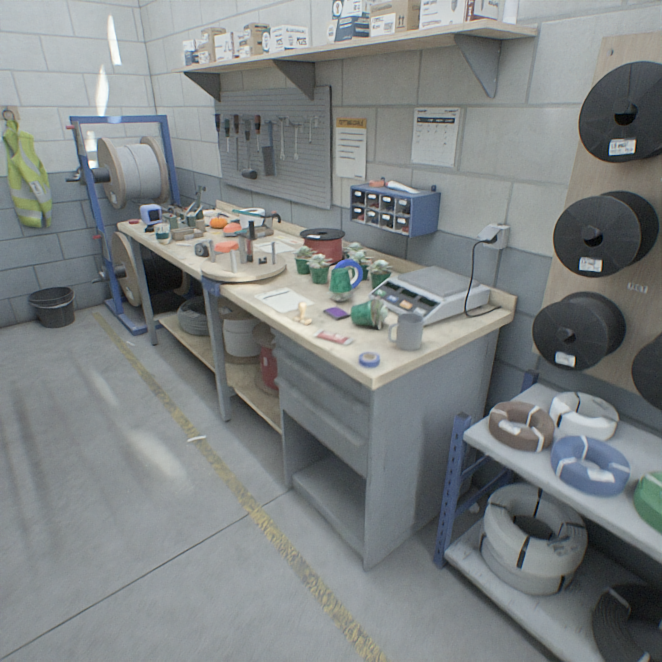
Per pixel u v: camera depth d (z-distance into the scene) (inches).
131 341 131.84
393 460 60.06
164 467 85.74
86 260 148.72
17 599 62.80
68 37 125.89
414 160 70.79
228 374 100.82
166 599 62.76
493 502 63.86
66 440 92.73
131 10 132.85
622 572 62.07
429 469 67.81
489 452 52.87
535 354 64.26
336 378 57.42
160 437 93.53
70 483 82.13
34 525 73.90
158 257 138.35
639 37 44.30
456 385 63.93
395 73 69.16
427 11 52.77
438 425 64.71
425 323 59.13
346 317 62.41
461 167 64.89
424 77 65.42
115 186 126.82
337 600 62.58
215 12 102.95
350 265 70.52
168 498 78.95
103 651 56.78
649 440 53.67
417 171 71.26
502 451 52.00
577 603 58.21
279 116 94.24
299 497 79.11
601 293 53.93
